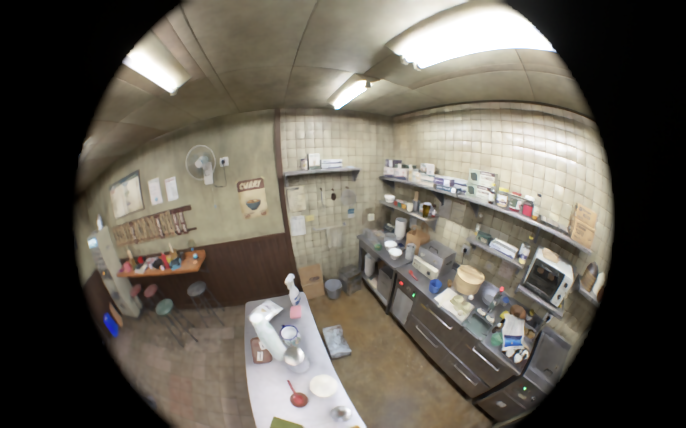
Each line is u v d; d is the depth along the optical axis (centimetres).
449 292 110.8
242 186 151.0
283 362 56.1
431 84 81.0
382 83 93.3
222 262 163.7
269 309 84.4
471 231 123.3
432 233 170.6
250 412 55.7
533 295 45.5
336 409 31.5
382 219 236.1
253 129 136.8
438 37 29.4
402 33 35.4
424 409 62.0
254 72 62.1
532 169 59.9
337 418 27.6
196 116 92.6
